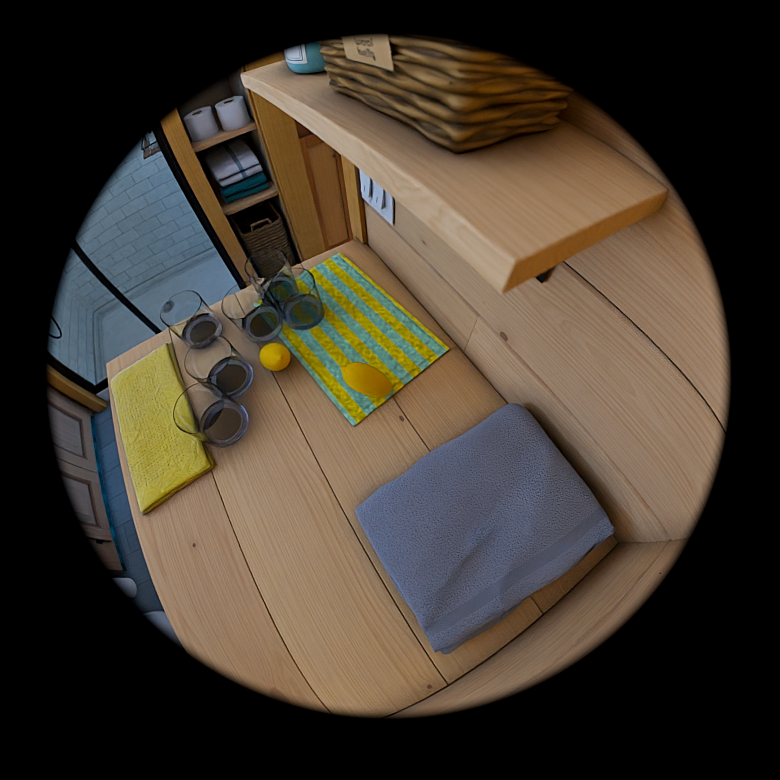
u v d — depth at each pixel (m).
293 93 0.235
